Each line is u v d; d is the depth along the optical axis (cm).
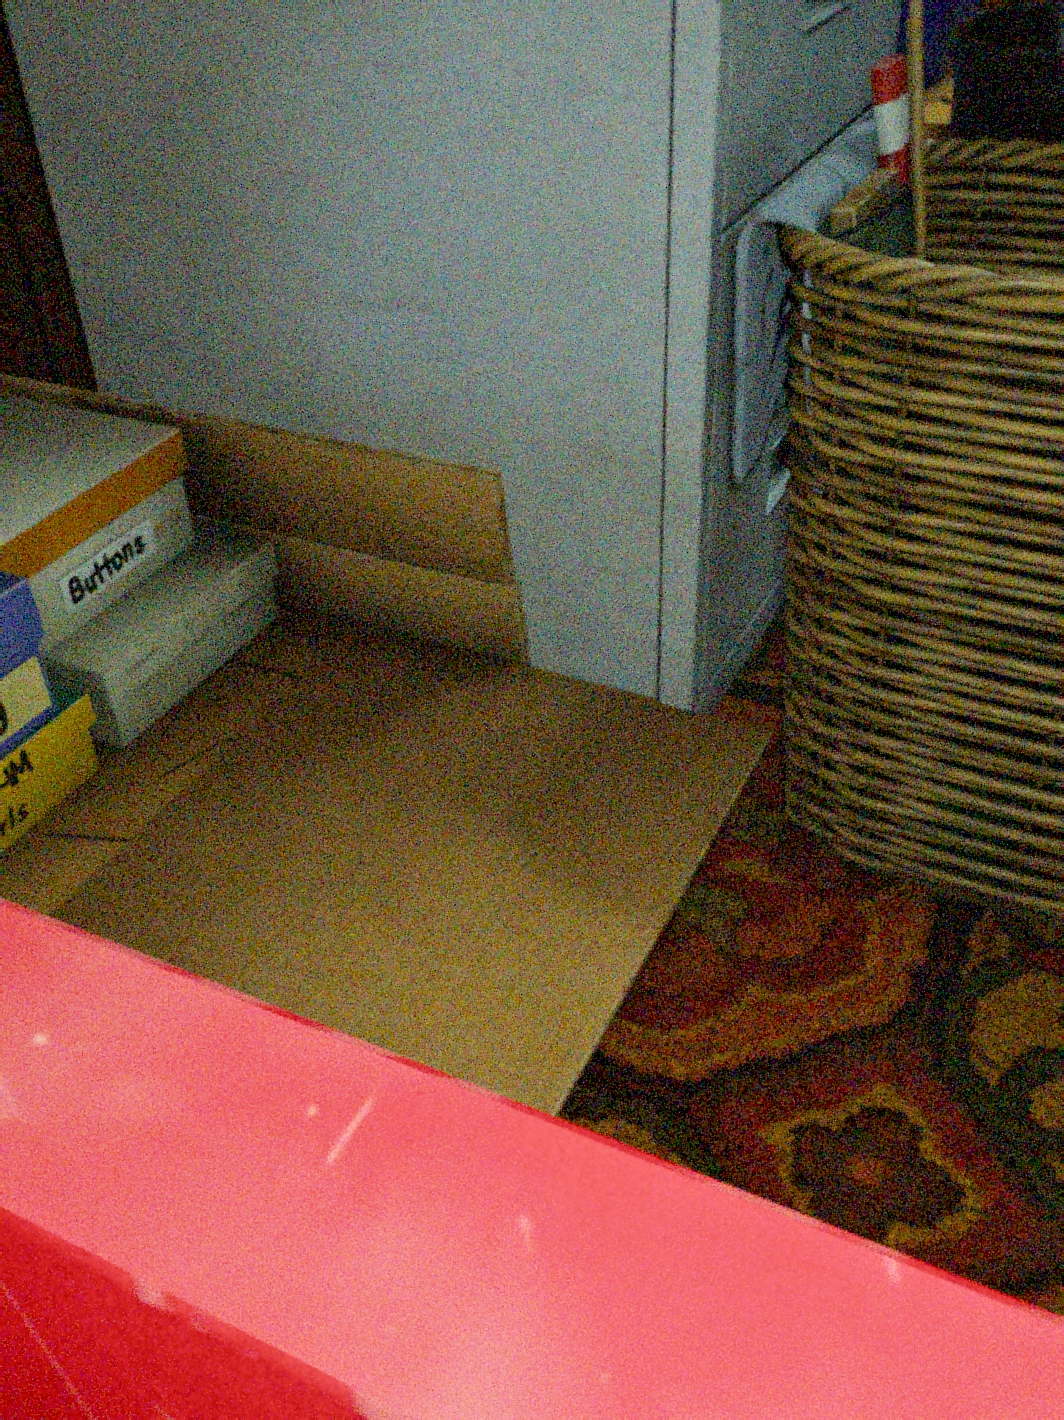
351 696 69.9
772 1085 66.7
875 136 69.4
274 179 78.1
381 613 75.3
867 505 63.6
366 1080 11.2
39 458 68.4
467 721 67.8
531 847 60.1
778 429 88.7
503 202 72.3
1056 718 65.9
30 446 69.6
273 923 56.8
